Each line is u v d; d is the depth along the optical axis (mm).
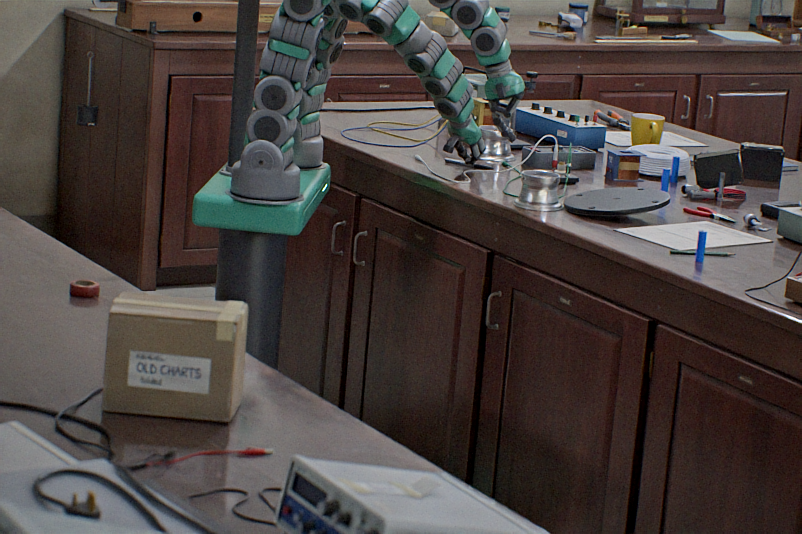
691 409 4598
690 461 4609
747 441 4449
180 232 7711
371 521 2607
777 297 4479
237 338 3316
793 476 4335
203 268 7868
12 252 4304
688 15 9184
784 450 4354
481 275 5263
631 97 8589
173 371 3330
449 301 5389
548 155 5678
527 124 6154
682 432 4628
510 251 5177
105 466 2680
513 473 5182
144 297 3407
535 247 5088
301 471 2762
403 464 3225
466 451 5355
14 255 4281
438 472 3203
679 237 4965
